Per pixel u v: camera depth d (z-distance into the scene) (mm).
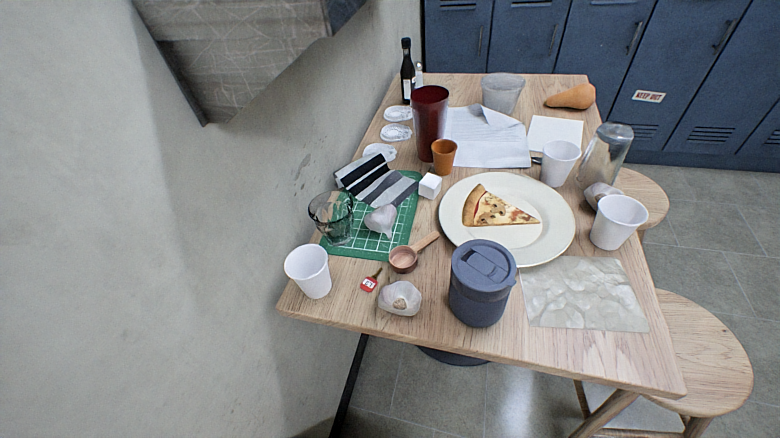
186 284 416
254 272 549
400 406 1119
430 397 1128
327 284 582
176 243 395
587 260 586
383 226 648
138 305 357
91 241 305
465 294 463
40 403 282
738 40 1313
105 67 300
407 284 534
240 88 366
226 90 373
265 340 604
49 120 266
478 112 958
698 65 1404
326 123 741
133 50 322
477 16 1482
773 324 1173
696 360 722
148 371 378
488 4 1439
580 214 662
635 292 538
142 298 361
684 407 665
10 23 238
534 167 773
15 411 266
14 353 261
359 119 939
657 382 448
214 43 334
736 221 1486
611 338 493
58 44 266
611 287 547
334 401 1008
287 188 617
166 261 384
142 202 348
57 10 262
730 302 1242
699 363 718
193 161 405
